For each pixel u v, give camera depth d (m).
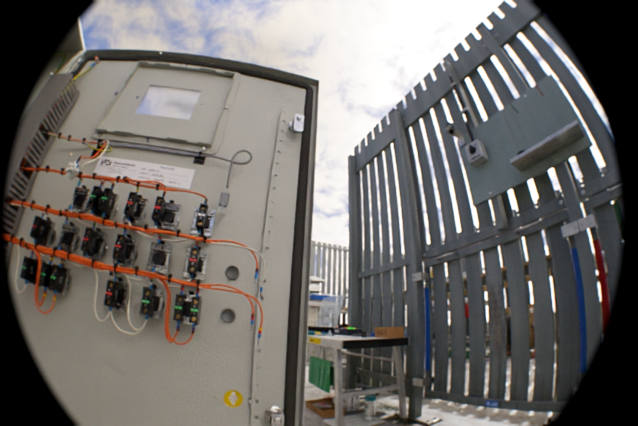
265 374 0.331
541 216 0.833
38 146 0.273
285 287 0.386
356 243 2.212
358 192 2.428
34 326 0.223
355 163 2.520
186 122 0.423
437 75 1.593
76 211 0.288
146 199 0.335
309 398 1.660
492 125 1.044
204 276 0.331
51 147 0.313
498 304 0.982
